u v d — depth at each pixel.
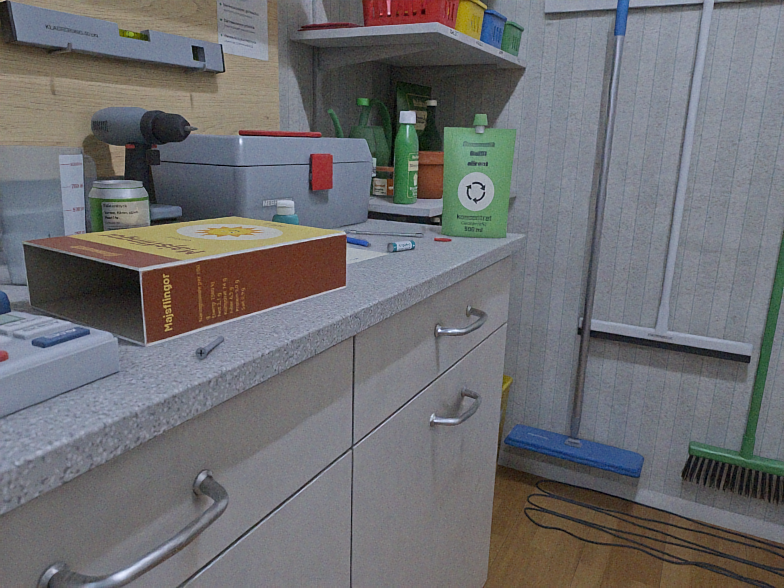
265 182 0.983
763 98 1.515
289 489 0.608
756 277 1.603
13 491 0.328
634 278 1.747
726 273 1.634
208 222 0.751
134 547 0.438
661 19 1.583
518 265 1.901
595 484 1.924
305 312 0.619
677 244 1.633
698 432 1.752
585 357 1.761
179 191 1.007
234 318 0.585
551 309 1.881
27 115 0.864
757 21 1.489
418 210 1.306
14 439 0.352
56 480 0.350
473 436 1.134
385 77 1.799
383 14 1.278
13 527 0.354
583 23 1.671
